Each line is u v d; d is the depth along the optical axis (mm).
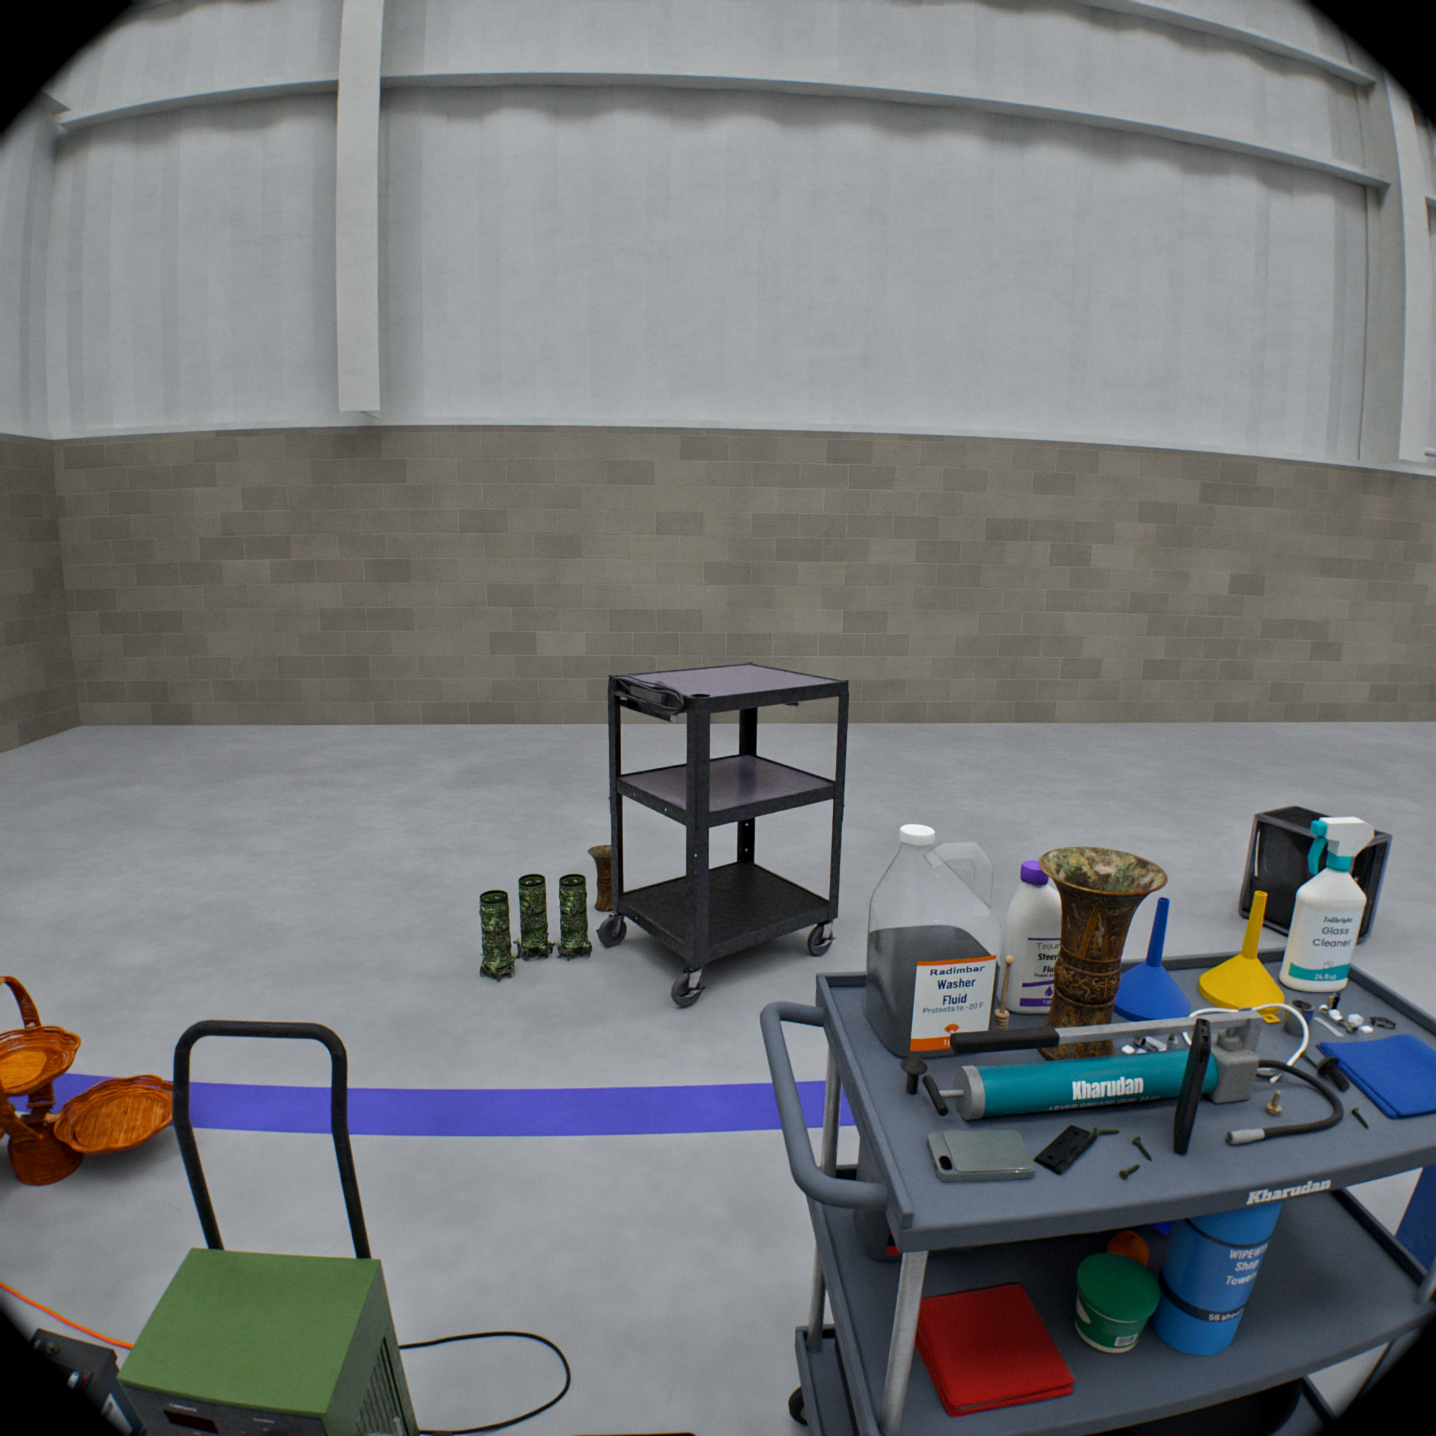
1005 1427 831
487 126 6046
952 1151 822
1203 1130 853
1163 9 5951
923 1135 866
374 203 5671
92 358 6138
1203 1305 884
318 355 6311
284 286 6163
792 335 6591
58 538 6313
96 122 5669
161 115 5788
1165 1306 929
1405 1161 783
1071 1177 795
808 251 6455
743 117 6147
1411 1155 782
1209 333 6801
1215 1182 772
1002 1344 923
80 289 6008
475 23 5863
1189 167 6478
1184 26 6148
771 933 2842
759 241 6372
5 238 5327
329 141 5968
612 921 3066
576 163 6177
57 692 6357
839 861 2986
